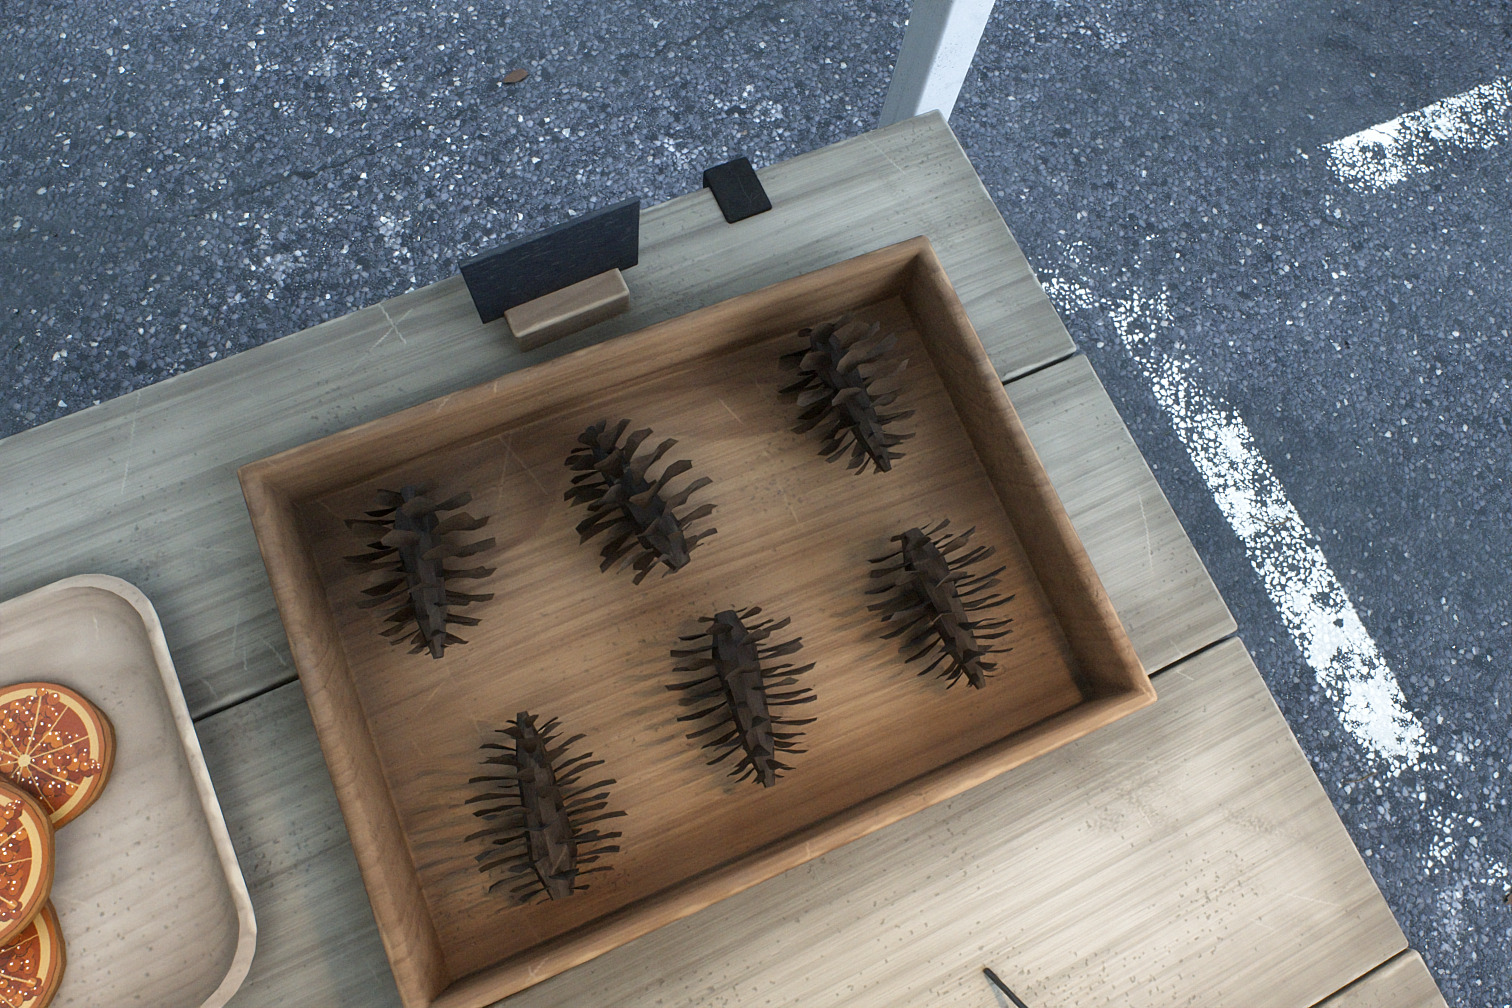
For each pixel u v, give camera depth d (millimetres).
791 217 459
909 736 395
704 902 335
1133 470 441
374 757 369
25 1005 337
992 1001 377
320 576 390
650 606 399
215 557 394
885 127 477
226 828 354
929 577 376
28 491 394
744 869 340
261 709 381
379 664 384
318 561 392
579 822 375
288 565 355
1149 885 394
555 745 382
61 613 374
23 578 385
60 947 344
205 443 406
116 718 370
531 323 414
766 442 422
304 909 364
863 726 394
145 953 350
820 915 380
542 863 337
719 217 455
